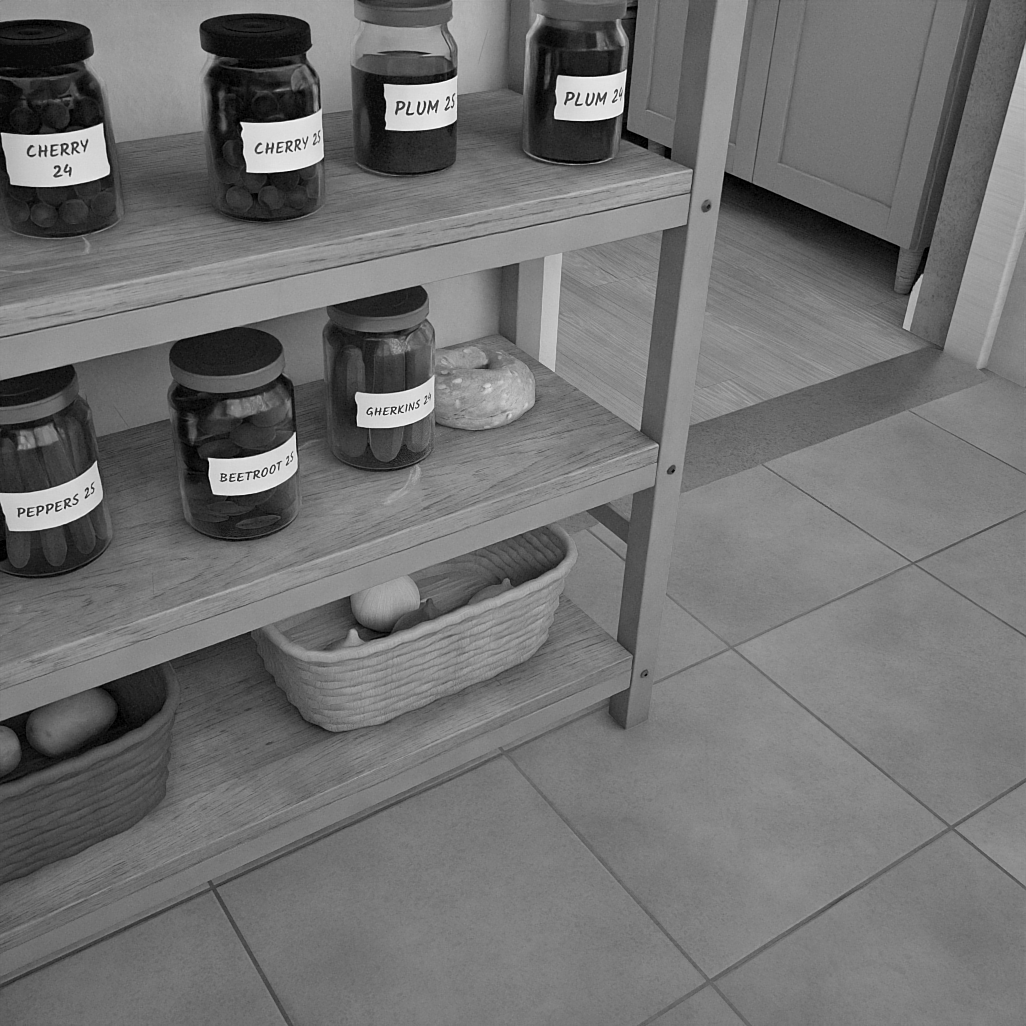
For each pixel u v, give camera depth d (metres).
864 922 1.017
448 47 0.801
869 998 0.957
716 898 1.032
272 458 0.838
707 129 0.862
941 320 1.946
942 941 1.004
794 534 1.495
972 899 1.041
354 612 1.130
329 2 0.926
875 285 2.163
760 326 1.999
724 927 1.007
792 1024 0.935
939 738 1.205
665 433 1.003
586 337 1.939
